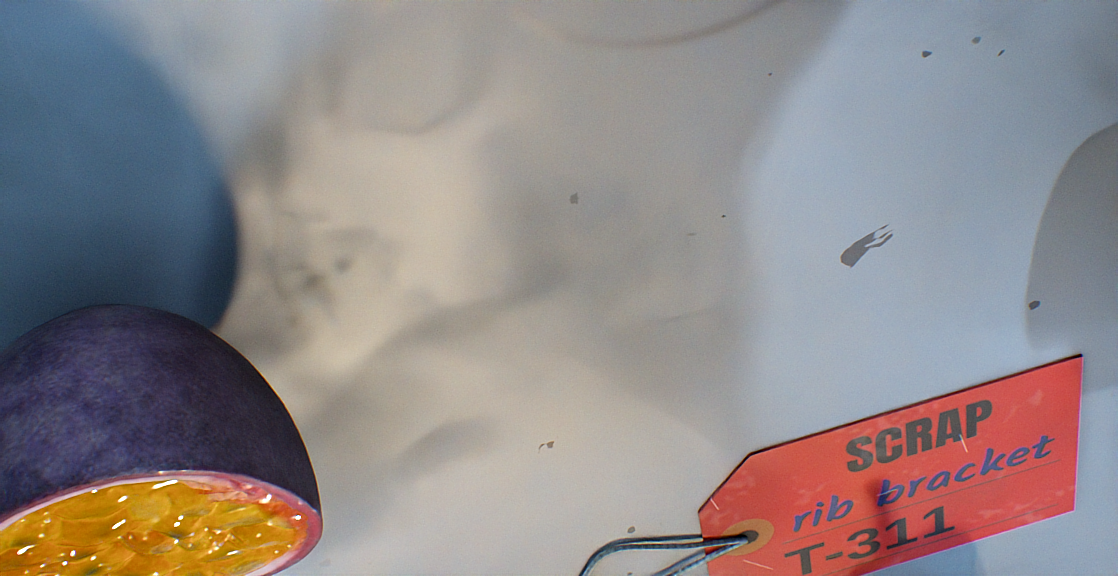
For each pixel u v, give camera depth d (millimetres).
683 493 429
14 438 318
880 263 393
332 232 353
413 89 336
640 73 345
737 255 382
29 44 311
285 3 318
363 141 341
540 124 348
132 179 335
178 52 319
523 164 353
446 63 334
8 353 332
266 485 327
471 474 408
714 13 340
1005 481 453
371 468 399
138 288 352
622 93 347
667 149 359
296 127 335
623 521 430
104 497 321
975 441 440
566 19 333
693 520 436
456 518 416
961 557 471
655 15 337
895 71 359
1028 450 447
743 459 426
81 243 341
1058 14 359
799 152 367
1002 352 422
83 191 334
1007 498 458
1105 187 394
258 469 326
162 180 336
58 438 315
